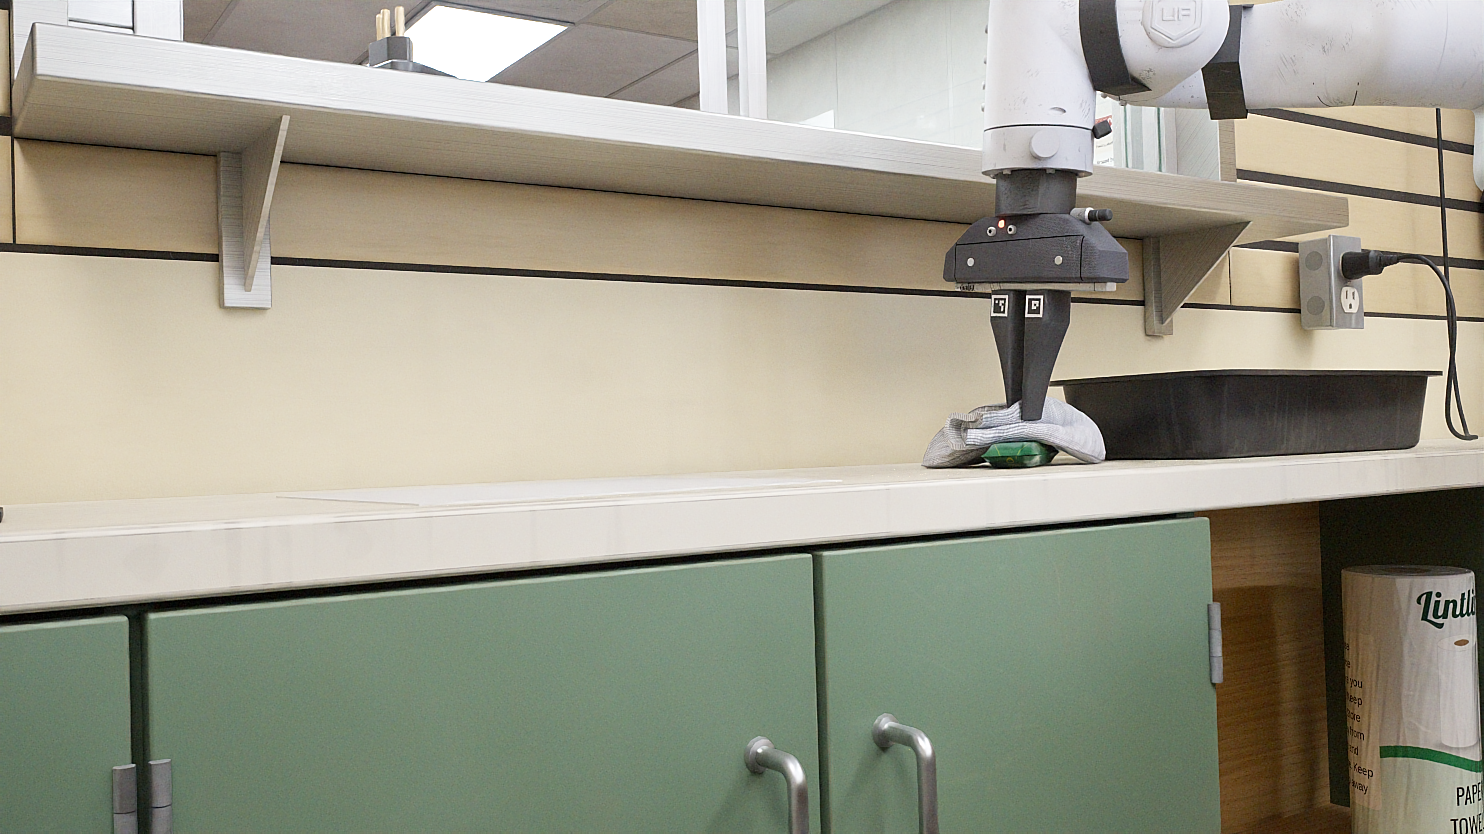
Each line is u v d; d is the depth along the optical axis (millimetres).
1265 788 1382
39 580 466
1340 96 877
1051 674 747
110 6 1103
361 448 882
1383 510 1388
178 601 796
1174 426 958
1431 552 1345
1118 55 839
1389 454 951
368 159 863
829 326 1105
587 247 981
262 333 848
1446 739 1196
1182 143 1425
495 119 793
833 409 1105
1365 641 1233
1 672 459
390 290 896
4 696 459
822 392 1099
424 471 905
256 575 507
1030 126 855
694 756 614
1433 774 1197
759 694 635
